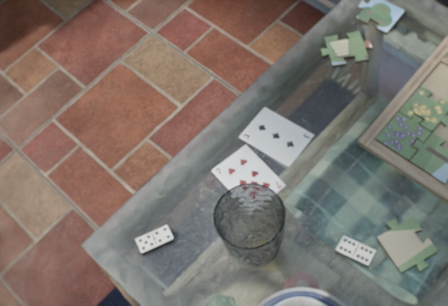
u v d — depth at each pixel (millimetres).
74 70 1641
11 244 1415
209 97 1547
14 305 1341
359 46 998
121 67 1626
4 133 1571
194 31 1656
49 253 1393
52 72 1649
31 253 1398
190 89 1565
